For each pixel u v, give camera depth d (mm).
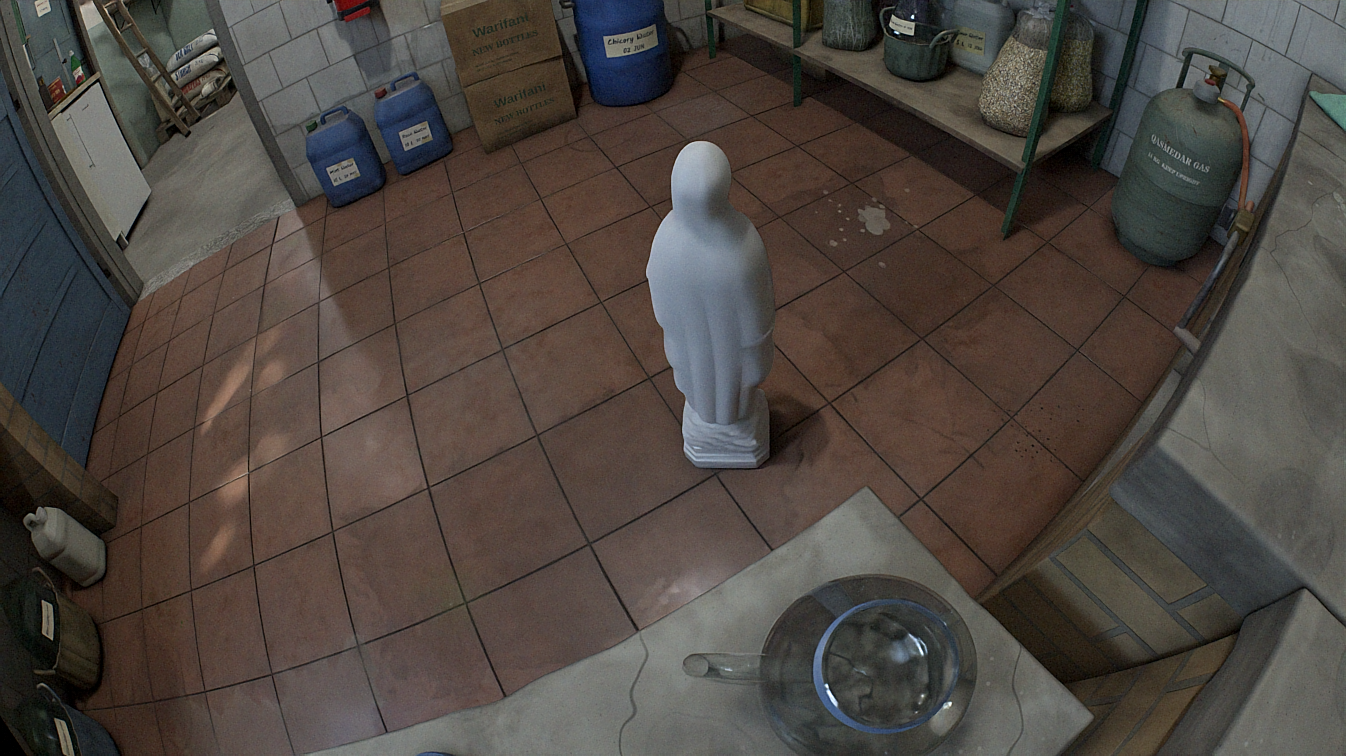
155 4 2509
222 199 1723
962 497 813
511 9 1516
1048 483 809
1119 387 936
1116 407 902
